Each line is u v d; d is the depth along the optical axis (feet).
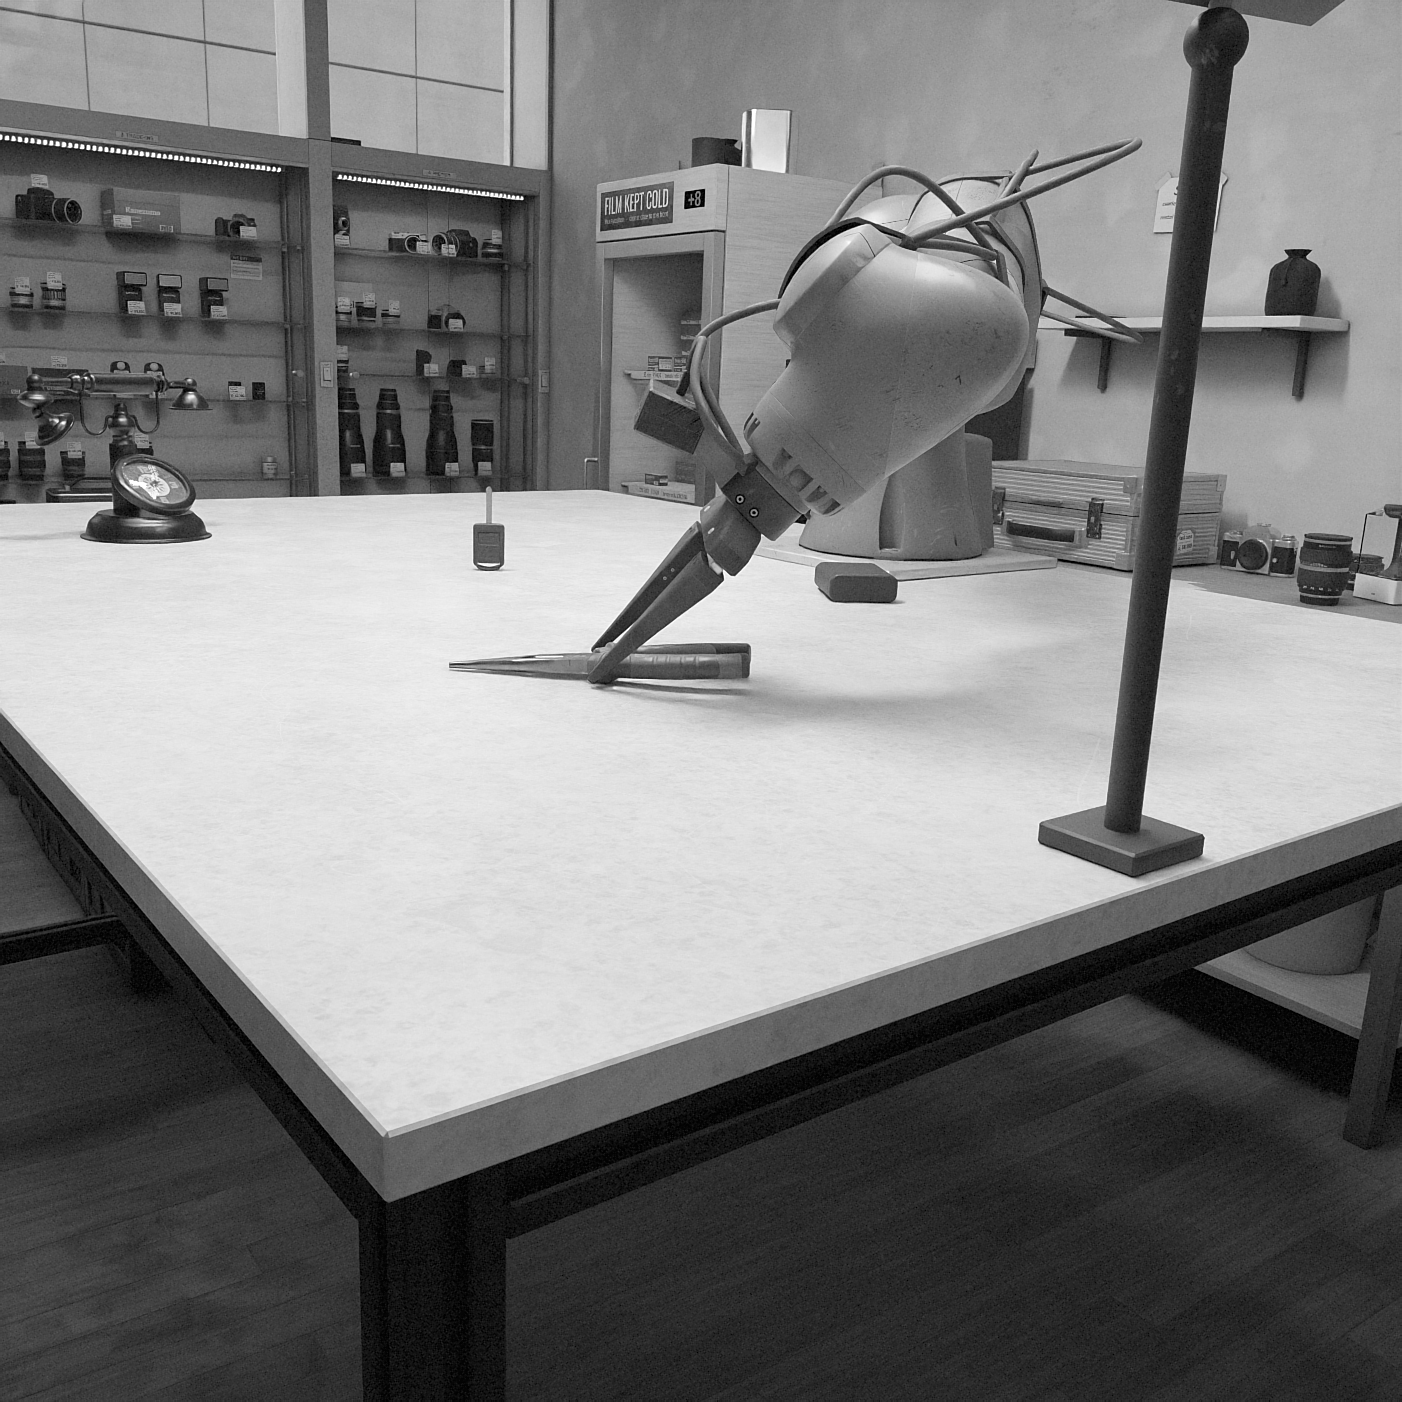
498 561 5.077
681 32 13.261
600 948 1.808
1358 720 3.249
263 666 3.376
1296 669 3.827
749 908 1.963
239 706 2.982
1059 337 9.887
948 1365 5.199
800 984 1.724
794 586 4.989
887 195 11.177
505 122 16.215
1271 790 2.647
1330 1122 7.045
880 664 3.680
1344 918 7.326
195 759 2.581
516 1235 1.528
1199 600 5.025
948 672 3.611
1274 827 2.422
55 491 11.547
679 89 13.389
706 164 10.862
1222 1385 5.149
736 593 4.779
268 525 6.193
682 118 13.400
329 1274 5.581
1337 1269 5.860
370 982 1.684
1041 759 2.804
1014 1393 5.067
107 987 8.019
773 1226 6.007
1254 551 8.259
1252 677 3.696
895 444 3.061
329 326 14.517
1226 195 8.676
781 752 2.782
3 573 4.609
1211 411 8.930
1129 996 8.418
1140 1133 6.872
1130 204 9.270
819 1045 1.722
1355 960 7.473
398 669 3.399
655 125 13.792
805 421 3.048
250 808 2.313
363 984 1.677
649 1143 1.645
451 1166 1.412
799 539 5.859
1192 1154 6.701
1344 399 8.182
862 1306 5.511
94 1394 4.892
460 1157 1.416
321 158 14.088
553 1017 1.611
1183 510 8.359
